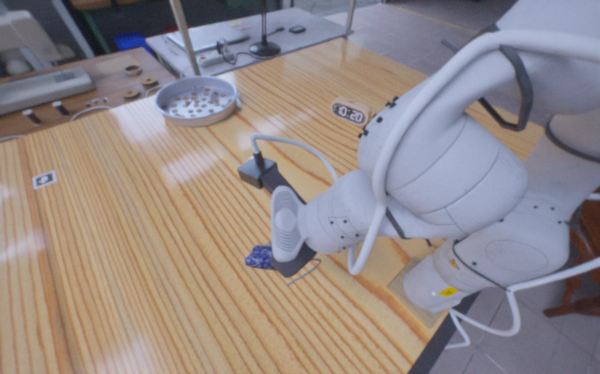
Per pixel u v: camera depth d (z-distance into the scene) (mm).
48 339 470
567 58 102
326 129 928
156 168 763
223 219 657
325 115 986
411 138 129
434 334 508
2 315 492
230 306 522
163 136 860
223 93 1053
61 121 991
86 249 587
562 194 287
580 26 98
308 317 515
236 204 690
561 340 1240
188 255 589
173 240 612
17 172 728
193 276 558
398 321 518
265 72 1194
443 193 137
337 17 4332
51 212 647
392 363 470
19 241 592
